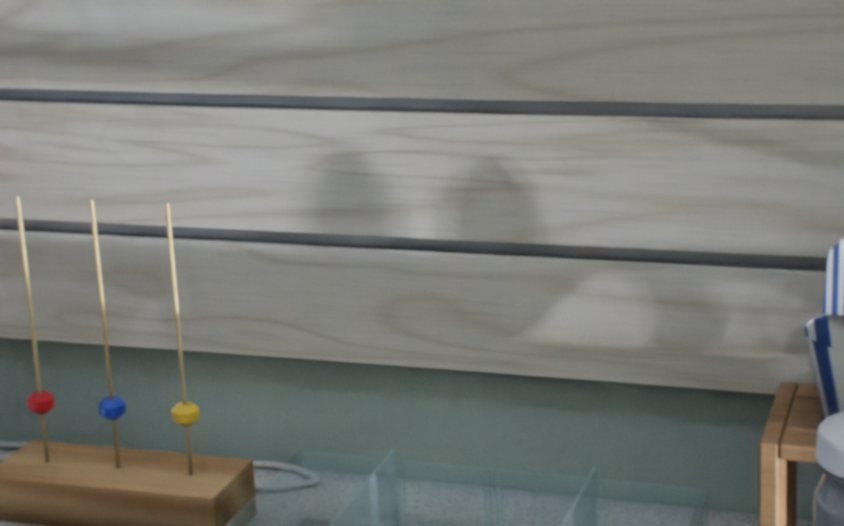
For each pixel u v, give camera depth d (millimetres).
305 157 1266
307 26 1235
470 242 1255
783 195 1160
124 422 1408
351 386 1331
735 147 1161
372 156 1248
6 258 1376
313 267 1290
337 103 1257
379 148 1245
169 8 1266
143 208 1323
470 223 1239
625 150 1186
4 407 1442
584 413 1274
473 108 1224
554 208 1215
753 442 1238
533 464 1300
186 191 1306
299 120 1259
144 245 1332
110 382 1248
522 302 1243
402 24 1211
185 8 1262
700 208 1181
